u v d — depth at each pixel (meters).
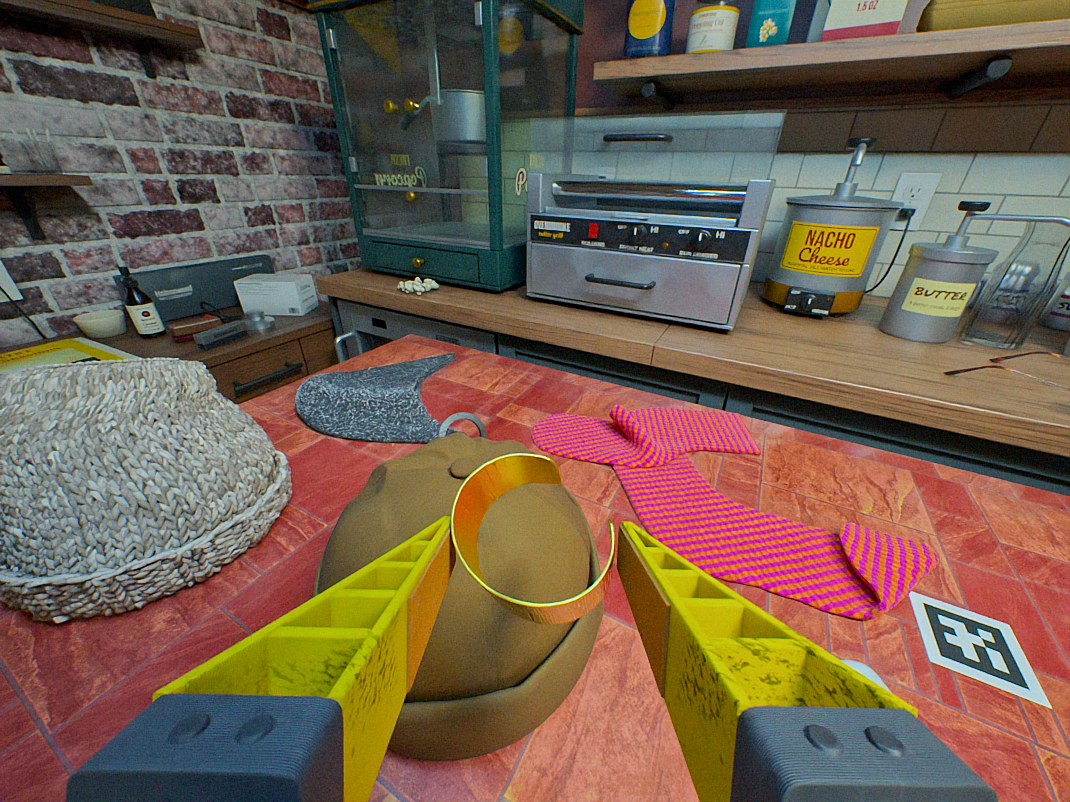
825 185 0.952
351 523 0.250
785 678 0.083
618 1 1.001
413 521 0.236
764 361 0.626
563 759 0.232
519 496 0.255
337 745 0.063
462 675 0.211
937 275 0.671
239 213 1.280
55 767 0.224
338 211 1.564
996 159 0.813
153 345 0.953
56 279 0.983
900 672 0.277
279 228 1.397
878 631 0.302
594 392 0.623
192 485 0.317
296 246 1.462
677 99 1.019
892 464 0.481
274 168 1.339
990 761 0.236
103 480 0.292
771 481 0.449
